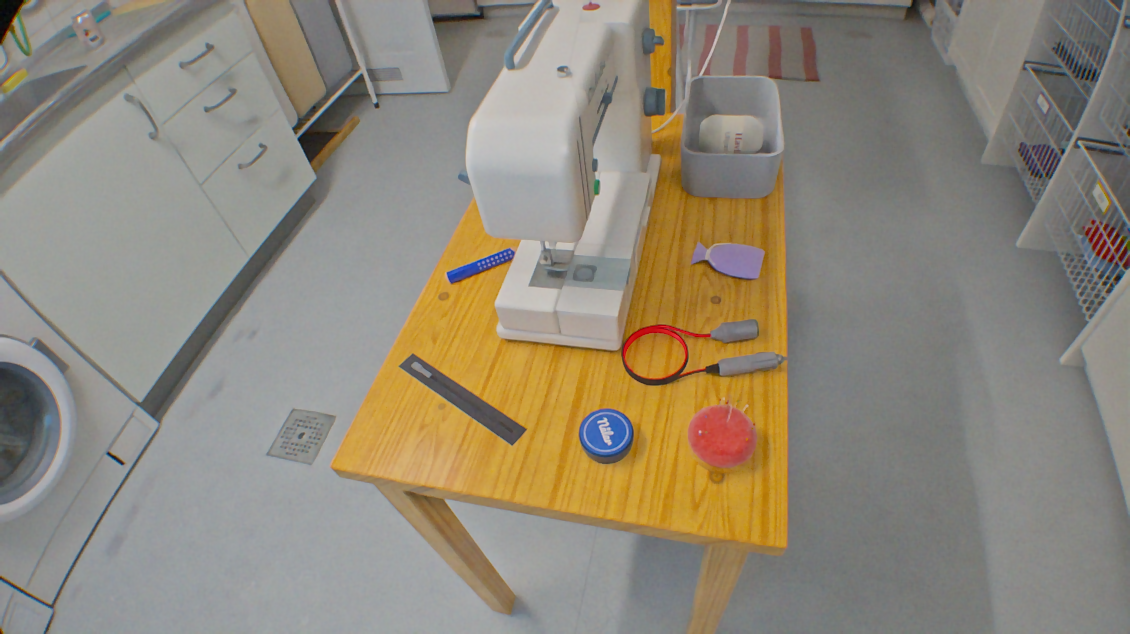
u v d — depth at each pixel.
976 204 1.870
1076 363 1.403
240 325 1.865
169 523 1.401
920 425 1.365
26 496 1.158
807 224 1.884
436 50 2.617
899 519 1.223
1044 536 1.146
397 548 1.309
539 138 0.494
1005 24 1.842
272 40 2.087
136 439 1.525
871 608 1.112
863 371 1.487
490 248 0.832
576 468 0.588
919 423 1.369
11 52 1.382
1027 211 1.824
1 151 1.034
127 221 1.429
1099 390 1.252
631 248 0.685
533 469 0.592
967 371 1.447
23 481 1.172
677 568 1.216
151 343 1.548
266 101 1.876
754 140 0.860
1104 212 1.262
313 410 1.598
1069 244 1.522
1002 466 1.266
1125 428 1.133
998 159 1.983
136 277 1.478
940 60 2.571
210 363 1.765
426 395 0.670
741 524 0.531
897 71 2.522
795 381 1.491
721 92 0.959
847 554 1.190
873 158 2.091
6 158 1.051
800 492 1.294
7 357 1.103
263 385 1.680
